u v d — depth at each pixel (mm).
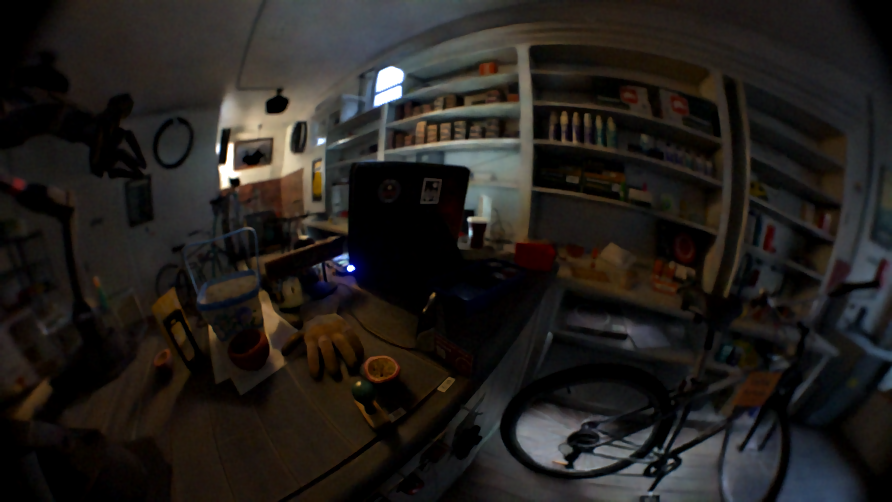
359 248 633
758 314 306
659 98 573
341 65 1803
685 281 712
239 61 793
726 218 501
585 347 1466
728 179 433
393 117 1693
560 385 614
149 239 849
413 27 1263
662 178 881
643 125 764
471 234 1029
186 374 161
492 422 864
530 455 788
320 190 2853
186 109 793
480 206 1392
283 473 118
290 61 1289
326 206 2557
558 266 888
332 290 589
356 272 664
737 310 236
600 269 1034
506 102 1083
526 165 1151
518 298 612
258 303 359
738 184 424
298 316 460
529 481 634
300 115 3155
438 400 294
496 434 949
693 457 332
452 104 1290
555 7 725
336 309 488
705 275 694
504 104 1094
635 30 384
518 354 804
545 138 1264
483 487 631
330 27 967
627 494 372
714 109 362
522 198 1223
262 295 523
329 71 1871
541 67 1062
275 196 4108
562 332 999
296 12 580
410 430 238
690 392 344
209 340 276
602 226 1224
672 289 704
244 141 2903
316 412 233
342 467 162
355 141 2107
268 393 231
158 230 977
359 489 139
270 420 186
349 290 616
